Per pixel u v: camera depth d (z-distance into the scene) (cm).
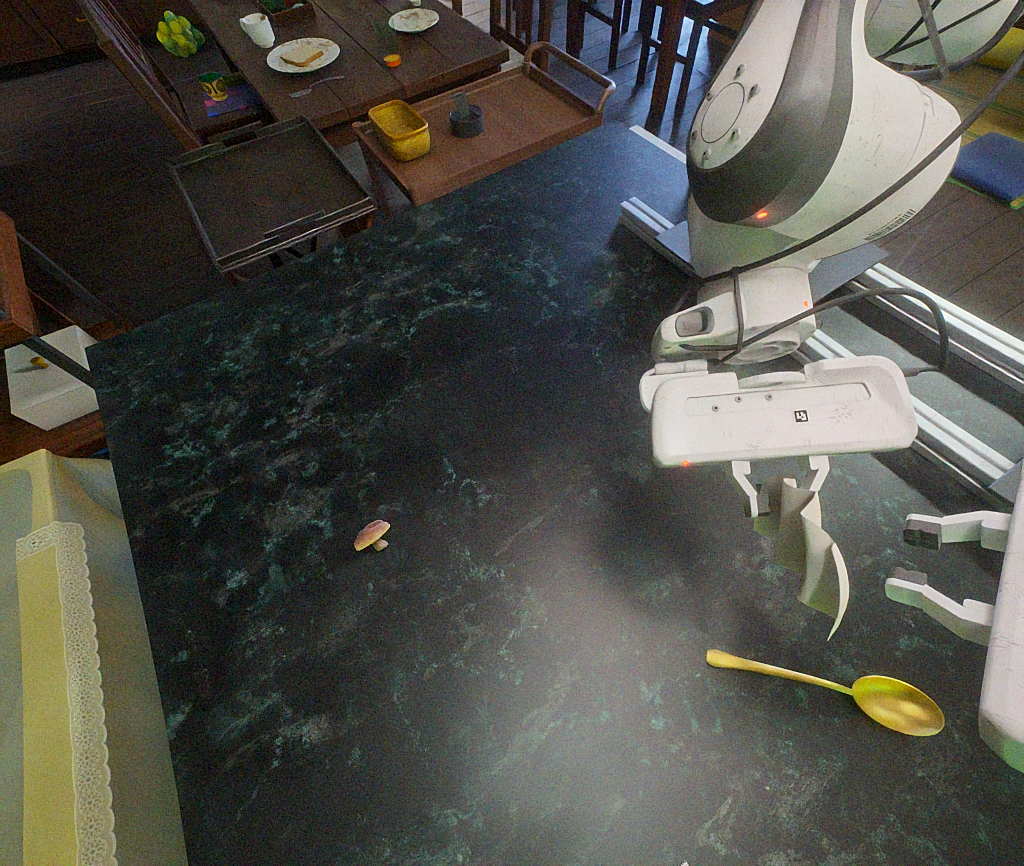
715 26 267.9
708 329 36.7
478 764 51.7
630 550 62.7
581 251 93.3
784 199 27.6
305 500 69.1
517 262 92.7
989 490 59.9
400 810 50.1
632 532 63.9
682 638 56.9
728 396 37.6
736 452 36.7
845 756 50.4
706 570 60.8
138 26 333.0
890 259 198.7
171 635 60.6
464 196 104.9
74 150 278.6
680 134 256.2
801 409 36.4
